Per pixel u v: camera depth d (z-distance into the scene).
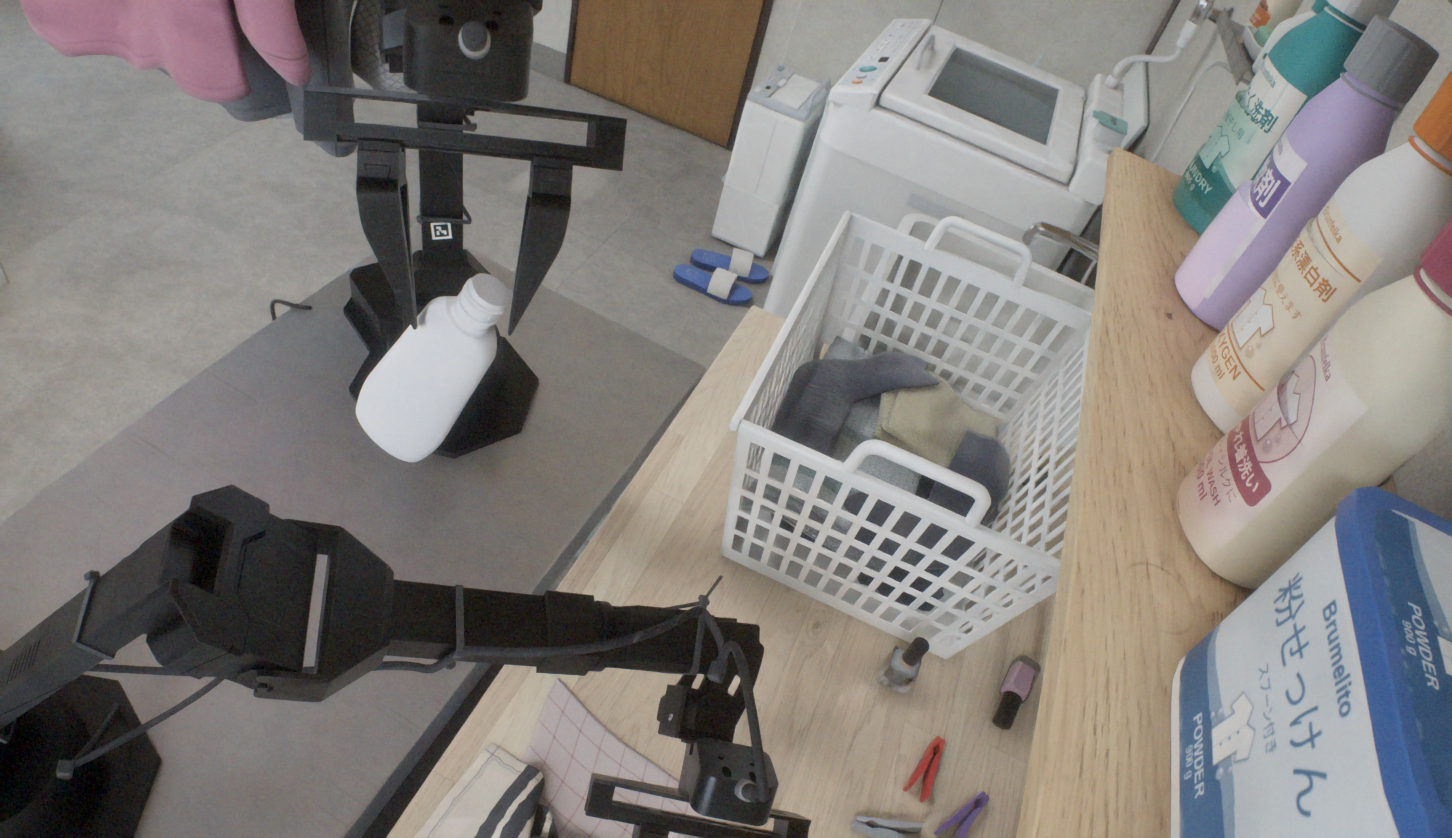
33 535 0.740
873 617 0.834
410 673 0.740
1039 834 0.323
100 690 0.656
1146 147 1.875
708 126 3.164
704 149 3.163
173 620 0.406
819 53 2.821
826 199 1.730
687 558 0.854
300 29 0.787
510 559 0.840
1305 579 0.312
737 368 1.067
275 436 0.879
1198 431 0.527
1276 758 0.285
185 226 2.287
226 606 0.401
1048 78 1.830
